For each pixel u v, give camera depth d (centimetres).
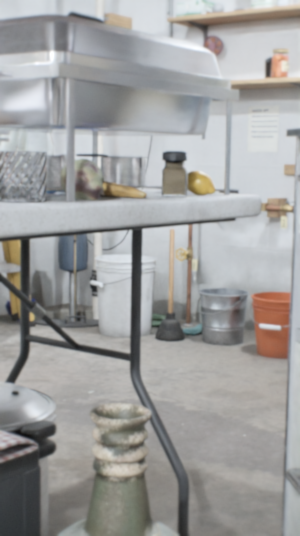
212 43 413.3
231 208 172.9
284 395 305.6
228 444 251.6
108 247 473.7
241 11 387.0
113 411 132.3
